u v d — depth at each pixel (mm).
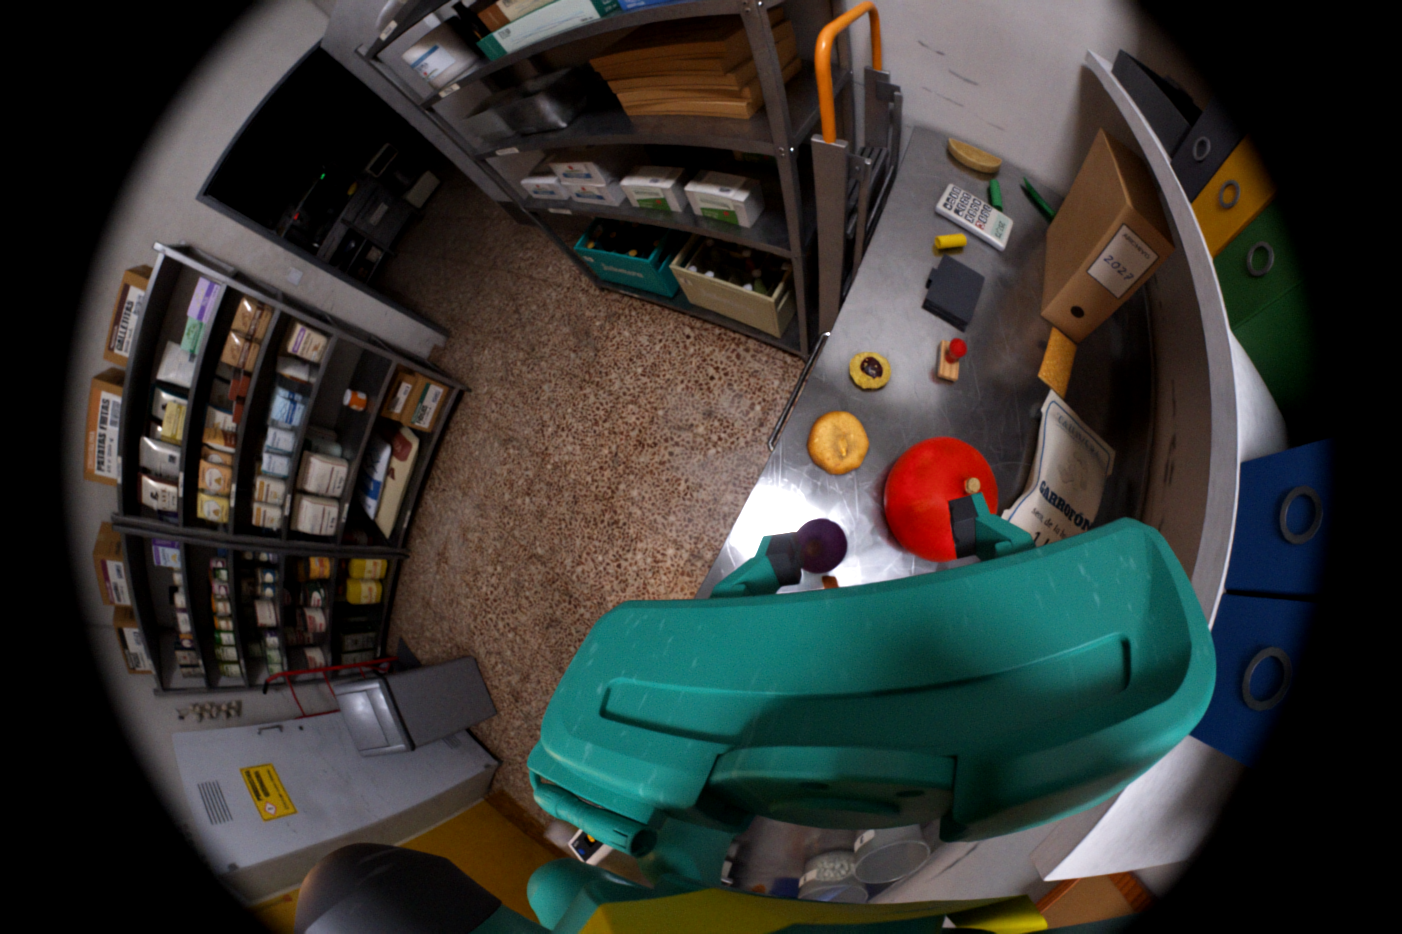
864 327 553
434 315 2191
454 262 2259
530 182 1001
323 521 1277
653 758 76
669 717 90
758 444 1443
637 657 115
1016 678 53
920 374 518
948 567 464
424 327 1876
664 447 1540
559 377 1743
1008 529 97
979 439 478
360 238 2341
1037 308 466
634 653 117
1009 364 476
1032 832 166
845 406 543
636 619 133
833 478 532
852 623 92
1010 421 465
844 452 519
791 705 80
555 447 1682
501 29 301
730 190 760
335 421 1532
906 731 59
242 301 557
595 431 1638
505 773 1493
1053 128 313
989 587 77
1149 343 310
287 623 1267
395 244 2813
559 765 94
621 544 1522
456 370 1989
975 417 484
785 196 622
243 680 688
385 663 1751
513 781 1472
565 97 597
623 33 594
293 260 883
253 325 647
